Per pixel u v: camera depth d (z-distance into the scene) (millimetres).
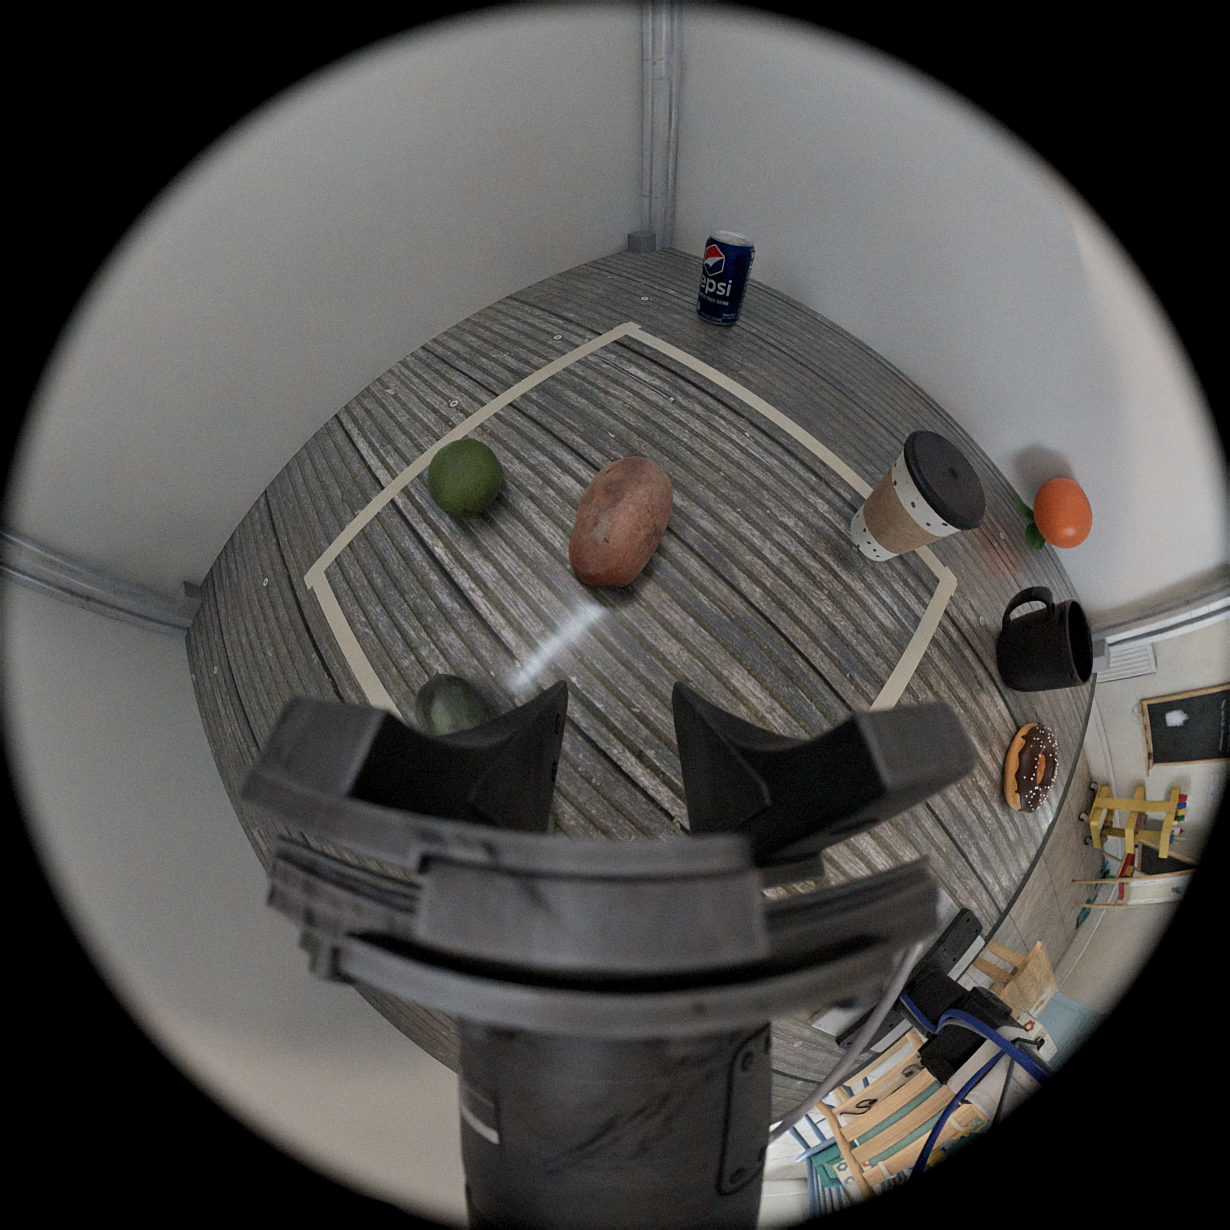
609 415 305
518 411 311
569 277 386
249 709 247
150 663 188
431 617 264
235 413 210
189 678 252
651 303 358
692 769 109
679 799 229
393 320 294
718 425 300
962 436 308
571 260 381
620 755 238
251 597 277
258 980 92
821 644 251
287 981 119
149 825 94
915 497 177
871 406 312
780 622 256
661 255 406
